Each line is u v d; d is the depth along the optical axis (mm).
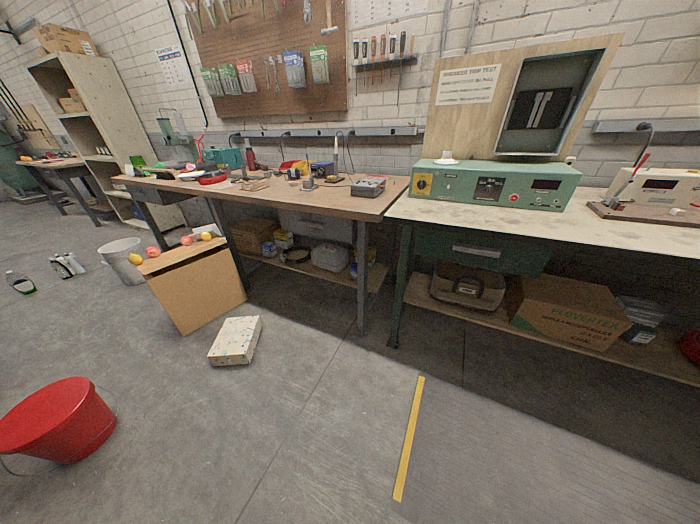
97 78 2213
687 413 1066
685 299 1238
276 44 1489
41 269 2401
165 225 3013
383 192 1227
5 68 3362
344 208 1031
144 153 2655
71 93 2362
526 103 941
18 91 3549
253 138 1988
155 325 1661
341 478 916
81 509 872
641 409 1086
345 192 1255
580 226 781
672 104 947
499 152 1052
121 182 1869
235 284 1727
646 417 1058
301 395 1198
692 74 893
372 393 1193
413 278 1701
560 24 970
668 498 830
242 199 1298
